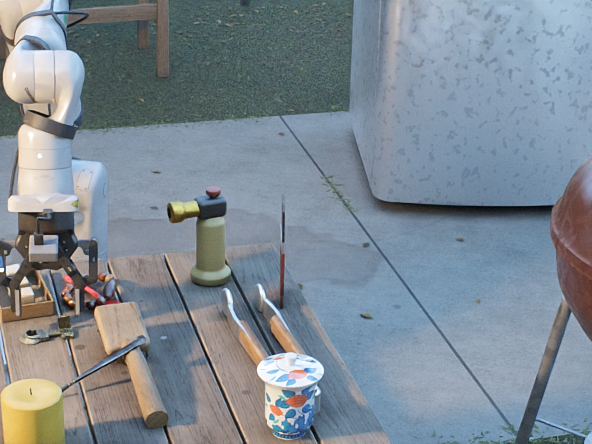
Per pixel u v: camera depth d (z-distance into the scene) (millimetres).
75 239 1943
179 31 5324
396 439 2889
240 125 4467
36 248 1854
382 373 3125
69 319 1979
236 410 1812
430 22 3651
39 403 1661
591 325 2031
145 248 3658
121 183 4032
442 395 3047
